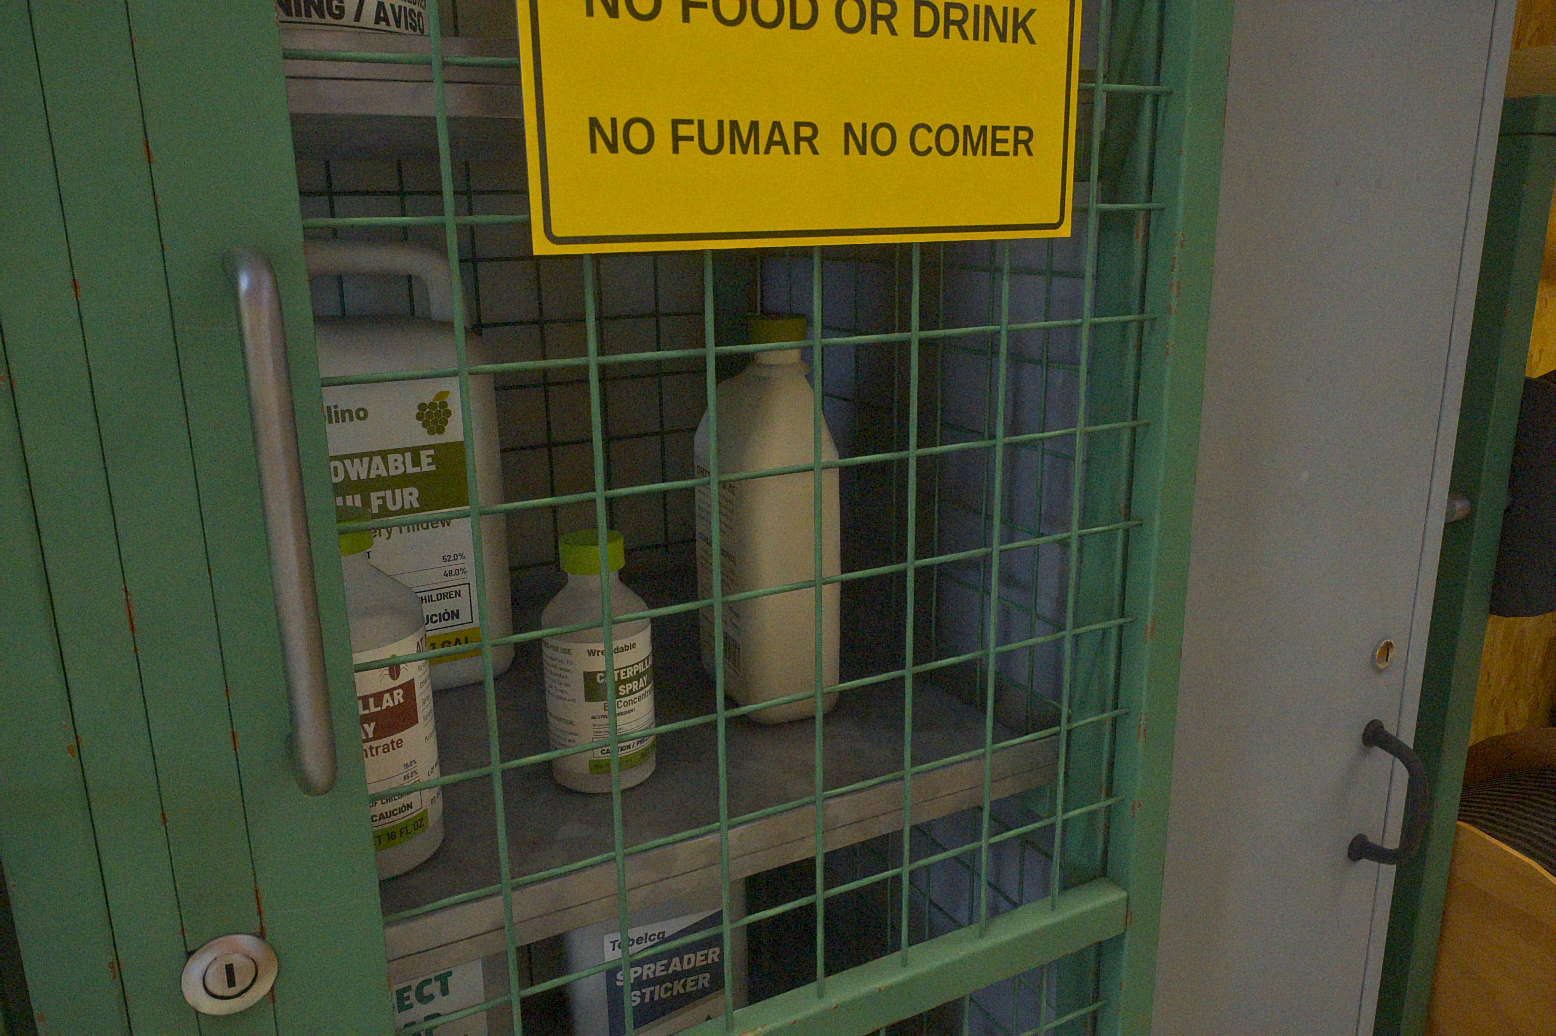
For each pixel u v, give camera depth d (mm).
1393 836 868
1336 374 720
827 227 454
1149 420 572
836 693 719
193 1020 406
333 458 693
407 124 465
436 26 376
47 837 370
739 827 565
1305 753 793
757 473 474
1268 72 637
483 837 589
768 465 662
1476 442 1007
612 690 460
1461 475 1022
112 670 369
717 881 565
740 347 458
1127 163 560
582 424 976
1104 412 596
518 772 656
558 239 405
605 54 399
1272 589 737
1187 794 743
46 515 351
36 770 364
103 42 331
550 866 563
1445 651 1057
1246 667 742
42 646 357
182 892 394
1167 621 596
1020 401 730
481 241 904
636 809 615
